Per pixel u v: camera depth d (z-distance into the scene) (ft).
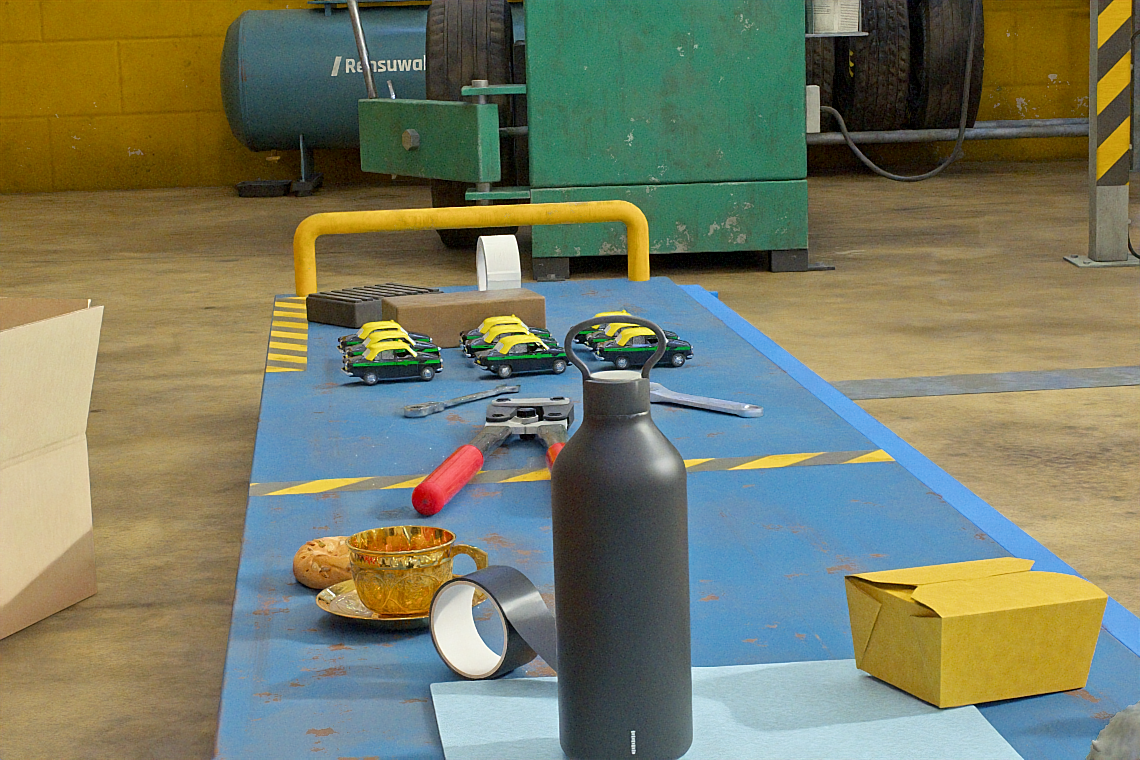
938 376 11.617
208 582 8.014
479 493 6.774
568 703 4.307
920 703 4.648
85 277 17.006
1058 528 8.392
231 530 8.784
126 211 22.225
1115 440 9.925
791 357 9.067
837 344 12.767
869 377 11.682
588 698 4.265
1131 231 17.780
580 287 11.330
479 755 4.418
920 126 23.257
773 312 14.074
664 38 15.665
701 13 15.636
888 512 6.367
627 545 4.191
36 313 7.897
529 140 15.798
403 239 18.905
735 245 15.918
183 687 6.801
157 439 10.650
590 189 15.845
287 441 7.659
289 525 6.444
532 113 15.751
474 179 15.889
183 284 16.400
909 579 4.747
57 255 18.549
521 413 7.517
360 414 8.107
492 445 7.181
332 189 23.966
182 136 24.717
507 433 7.364
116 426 11.009
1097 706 4.633
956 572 4.814
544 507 6.565
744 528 6.235
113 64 24.577
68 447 7.707
